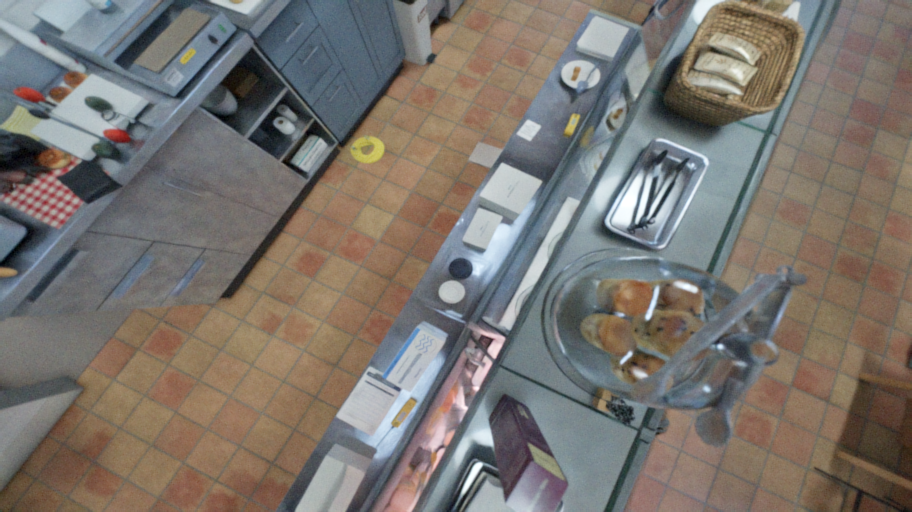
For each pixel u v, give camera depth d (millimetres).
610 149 557
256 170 1331
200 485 1487
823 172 1854
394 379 698
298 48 1204
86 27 819
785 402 1576
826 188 1831
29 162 841
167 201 1059
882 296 1693
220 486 1487
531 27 2081
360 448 722
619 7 2119
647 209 467
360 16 1396
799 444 1533
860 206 1807
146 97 927
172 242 1157
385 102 1951
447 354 769
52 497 1475
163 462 1508
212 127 1062
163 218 1078
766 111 448
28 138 822
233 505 1470
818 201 1813
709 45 533
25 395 1404
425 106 1945
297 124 1467
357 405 739
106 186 849
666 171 504
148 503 1471
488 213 769
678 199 491
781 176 1847
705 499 1481
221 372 1599
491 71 2003
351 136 1900
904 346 1636
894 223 1785
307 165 1652
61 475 1495
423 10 1663
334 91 1502
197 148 1054
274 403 1567
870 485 1495
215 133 1082
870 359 1622
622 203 491
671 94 497
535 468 263
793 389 1588
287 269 1717
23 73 884
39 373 1595
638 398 219
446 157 1869
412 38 1790
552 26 2083
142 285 1142
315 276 1711
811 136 1906
